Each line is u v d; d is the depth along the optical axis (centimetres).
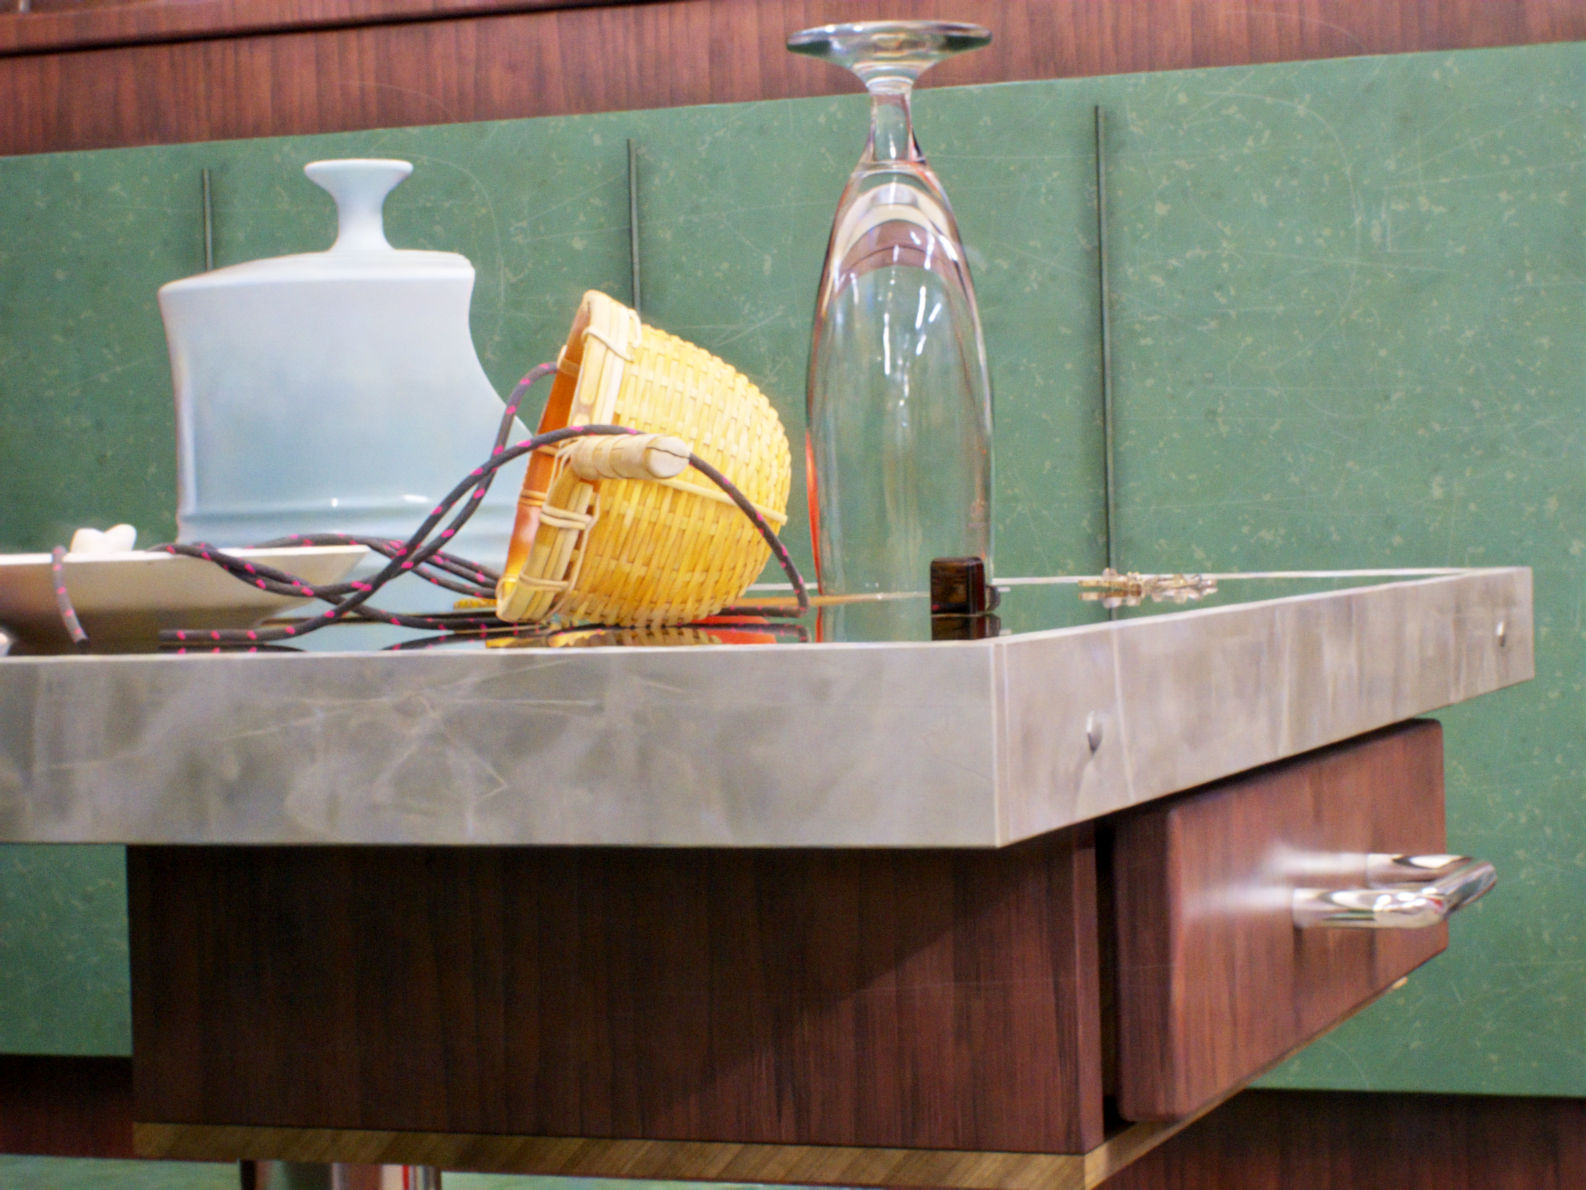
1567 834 165.9
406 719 72.5
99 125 196.7
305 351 102.1
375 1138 86.9
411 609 102.8
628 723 70.8
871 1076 82.4
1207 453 171.1
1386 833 103.2
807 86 182.2
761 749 69.8
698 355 86.0
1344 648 96.6
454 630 87.7
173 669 74.3
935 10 179.7
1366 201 168.2
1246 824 87.8
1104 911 83.5
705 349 179.9
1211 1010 84.3
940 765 68.5
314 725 73.2
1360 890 91.9
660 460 75.0
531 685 71.5
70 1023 194.2
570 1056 85.1
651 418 83.8
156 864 88.8
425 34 189.6
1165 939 82.0
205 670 74.1
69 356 192.9
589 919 84.8
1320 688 93.8
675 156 180.4
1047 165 173.6
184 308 104.1
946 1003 81.7
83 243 192.5
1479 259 166.5
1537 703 166.2
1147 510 172.2
